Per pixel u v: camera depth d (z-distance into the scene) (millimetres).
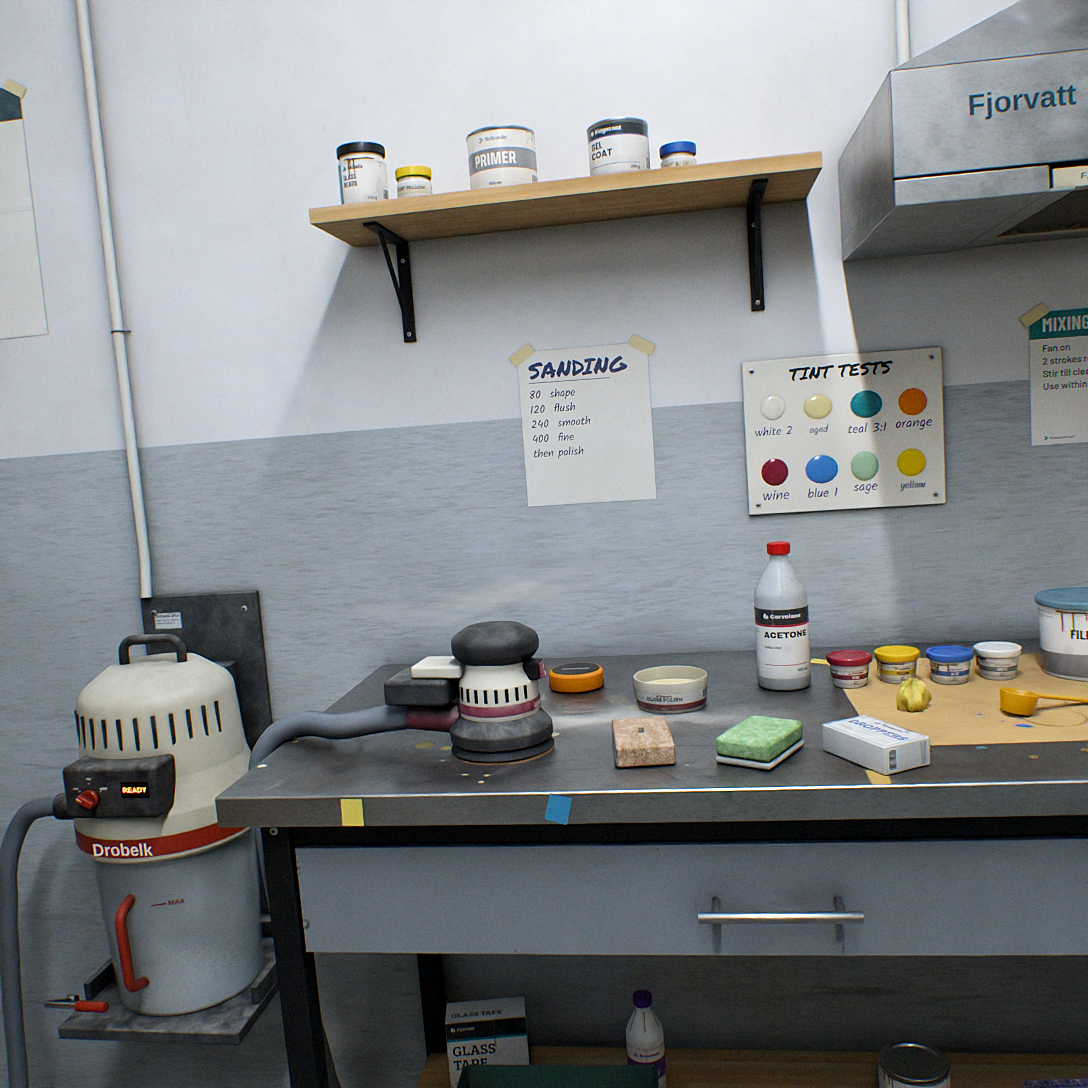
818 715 1235
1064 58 1082
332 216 1425
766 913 1026
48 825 1847
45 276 1713
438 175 1593
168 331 1692
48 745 1826
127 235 1682
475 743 1145
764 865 1061
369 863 1128
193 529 1730
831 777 1022
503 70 1558
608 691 1423
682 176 1348
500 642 1142
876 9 1468
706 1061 1646
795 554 1584
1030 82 1090
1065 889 1017
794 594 1335
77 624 1786
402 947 1135
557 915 1102
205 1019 1516
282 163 1627
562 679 1422
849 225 1434
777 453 1561
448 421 1641
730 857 1065
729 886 1069
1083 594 1335
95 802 1436
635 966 1711
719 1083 1588
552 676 1437
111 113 1659
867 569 1571
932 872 1035
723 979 1691
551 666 1601
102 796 1445
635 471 1605
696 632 1623
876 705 1256
